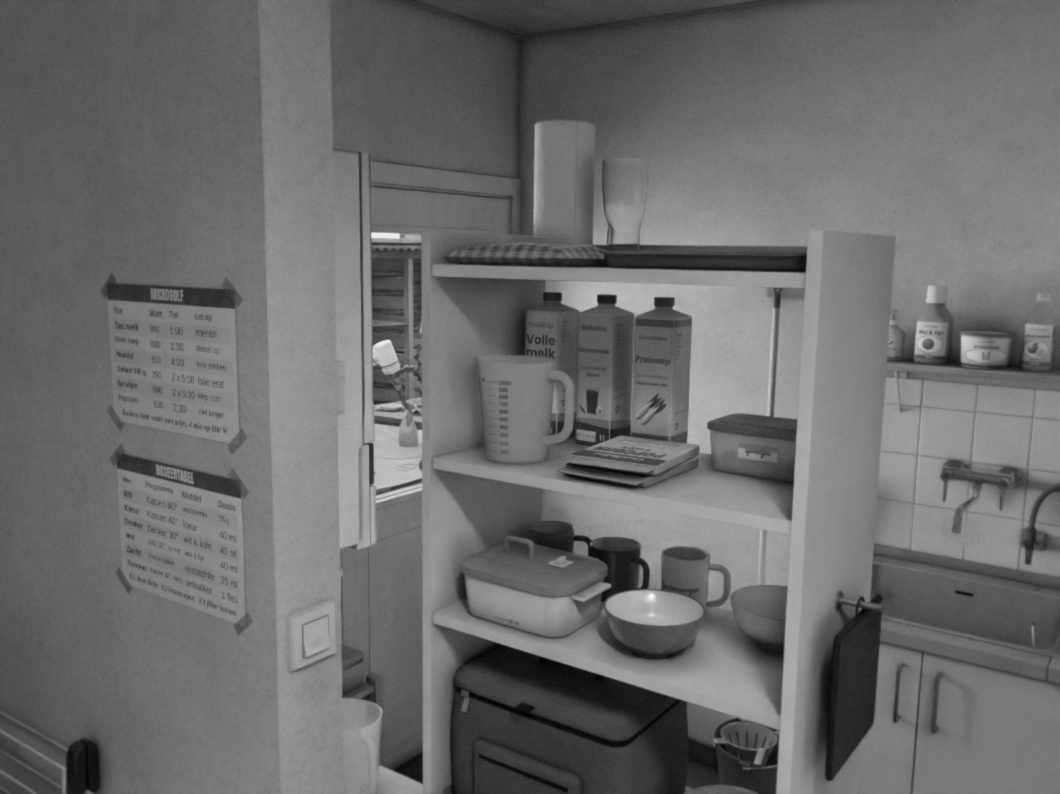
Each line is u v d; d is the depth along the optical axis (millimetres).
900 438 2903
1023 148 2629
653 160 3282
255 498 1286
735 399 3208
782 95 2997
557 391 1596
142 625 1485
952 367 2659
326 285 1303
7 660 1764
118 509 1486
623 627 1334
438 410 1489
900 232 2840
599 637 1436
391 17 2994
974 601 2732
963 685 2308
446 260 1469
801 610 1162
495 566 1472
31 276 1556
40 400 1586
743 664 1349
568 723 1430
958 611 2760
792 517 1152
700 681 1293
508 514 1672
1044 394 2663
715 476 1386
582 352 1555
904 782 2420
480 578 1475
